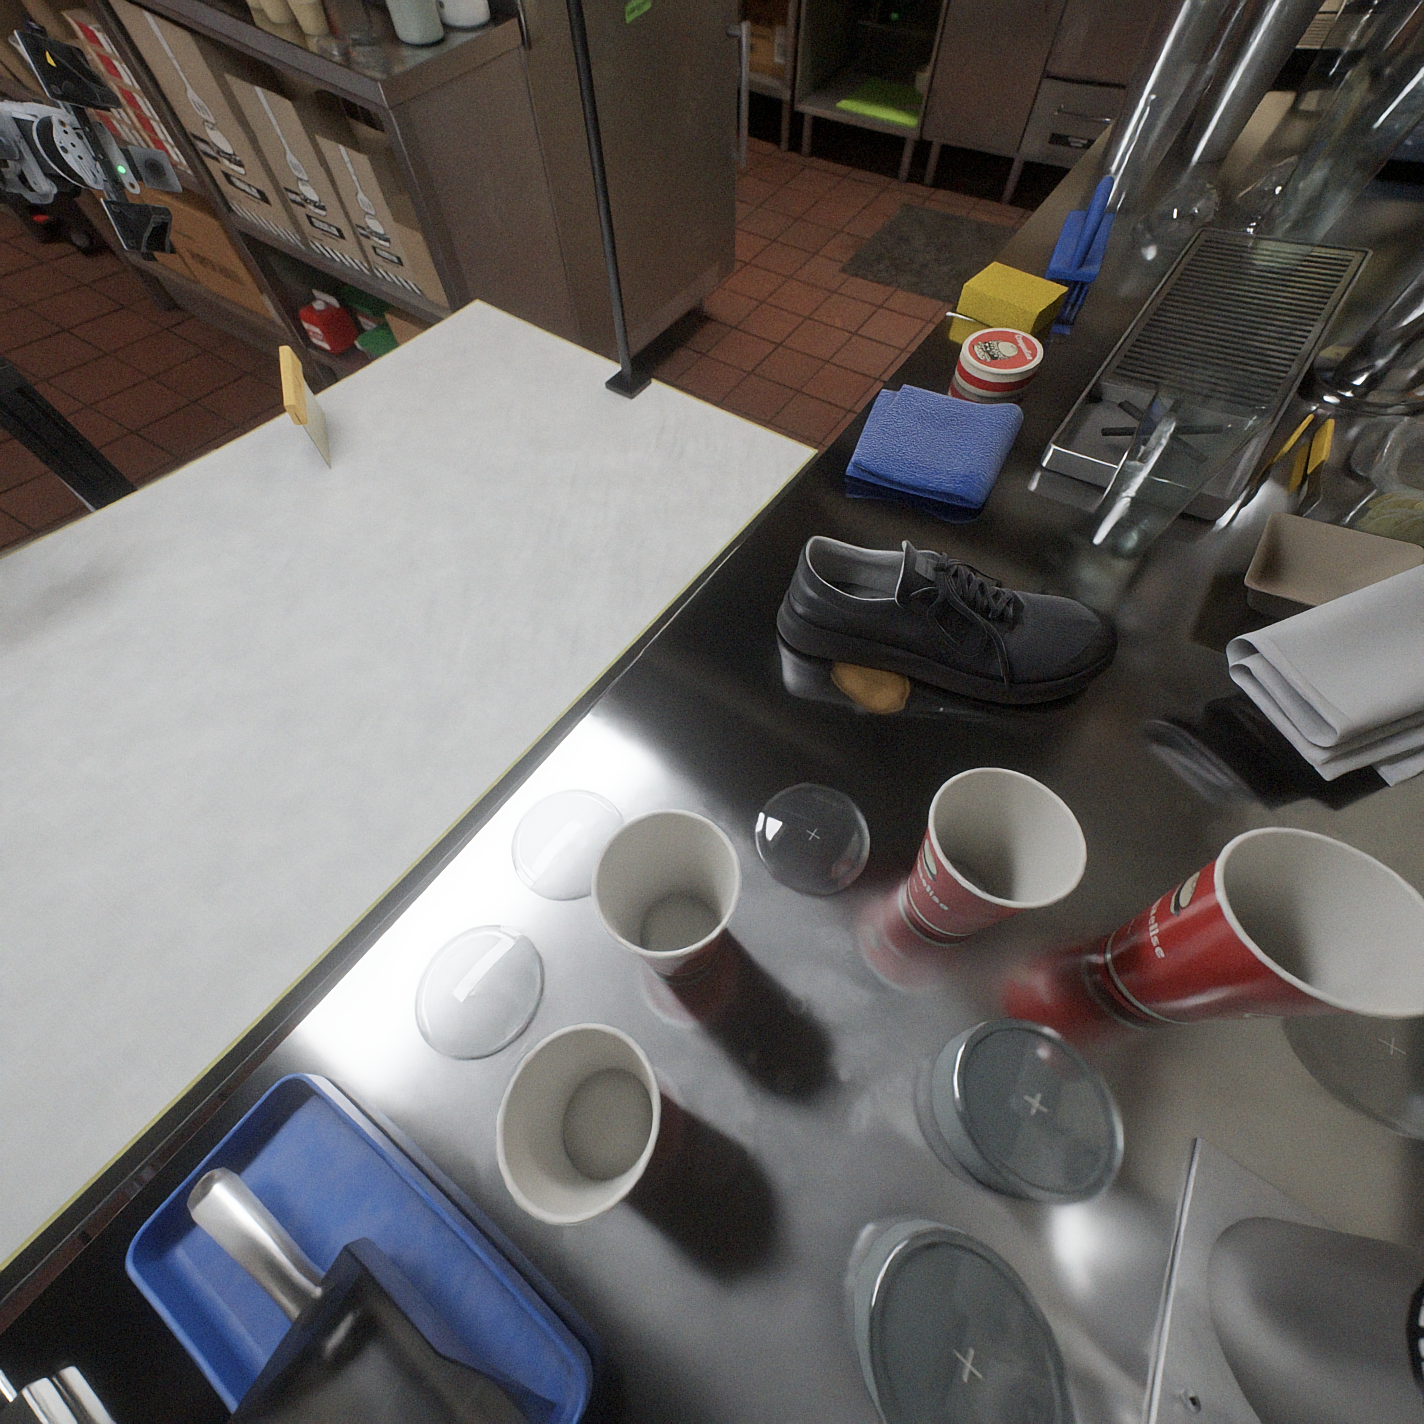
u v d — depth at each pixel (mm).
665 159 1983
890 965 505
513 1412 382
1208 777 582
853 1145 449
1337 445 789
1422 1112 464
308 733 845
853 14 3183
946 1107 434
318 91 1590
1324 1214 437
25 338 2512
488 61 1482
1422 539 700
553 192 1725
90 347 2499
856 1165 444
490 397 1199
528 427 1156
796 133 3391
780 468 1091
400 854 760
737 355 2494
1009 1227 430
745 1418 392
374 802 794
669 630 677
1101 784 580
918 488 769
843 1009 490
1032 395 860
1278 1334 367
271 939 716
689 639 670
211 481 1087
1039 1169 401
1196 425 764
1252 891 434
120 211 881
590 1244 428
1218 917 371
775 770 592
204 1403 406
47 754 837
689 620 683
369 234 1717
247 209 1901
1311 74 1233
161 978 702
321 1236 433
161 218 861
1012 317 913
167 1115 647
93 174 877
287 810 791
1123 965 469
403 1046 486
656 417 1166
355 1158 451
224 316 2488
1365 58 1241
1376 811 566
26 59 2002
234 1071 705
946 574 575
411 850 762
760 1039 481
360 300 2178
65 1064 668
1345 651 554
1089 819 563
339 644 917
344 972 1384
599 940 519
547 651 905
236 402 2361
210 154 1830
